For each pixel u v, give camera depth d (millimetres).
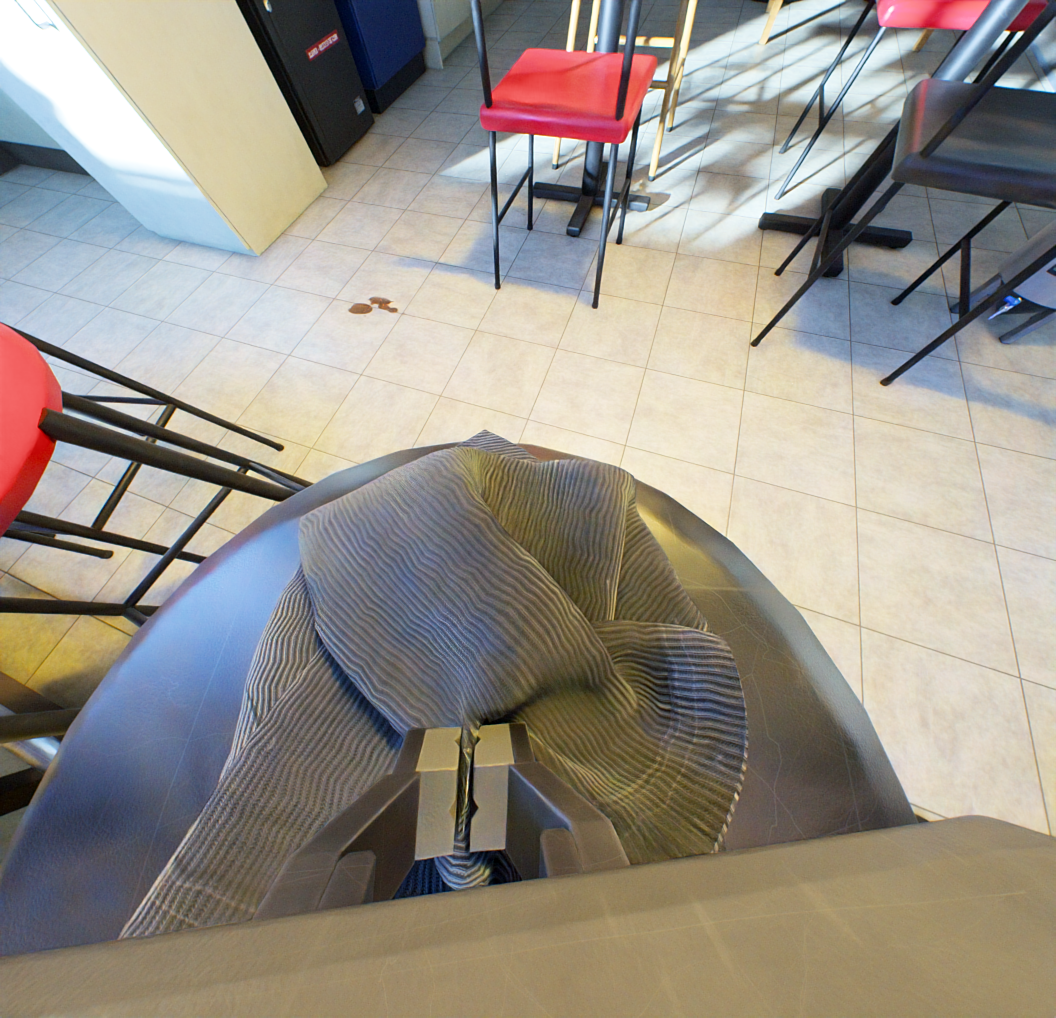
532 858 59
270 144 1232
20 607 404
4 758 563
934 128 614
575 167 1448
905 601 705
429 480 98
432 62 1932
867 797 96
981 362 936
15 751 459
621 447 887
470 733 75
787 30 1912
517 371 1009
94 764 109
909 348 968
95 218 1482
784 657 111
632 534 122
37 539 704
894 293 1057
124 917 93
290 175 1328
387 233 1325
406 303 1156
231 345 1117
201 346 1122
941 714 626
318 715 94
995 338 967
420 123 1686
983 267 1083
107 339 1160
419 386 1005
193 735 110
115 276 1304
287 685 99
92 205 1529
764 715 105
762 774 99
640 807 73
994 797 576
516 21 2192
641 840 66
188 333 1151
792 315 1042
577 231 1223
